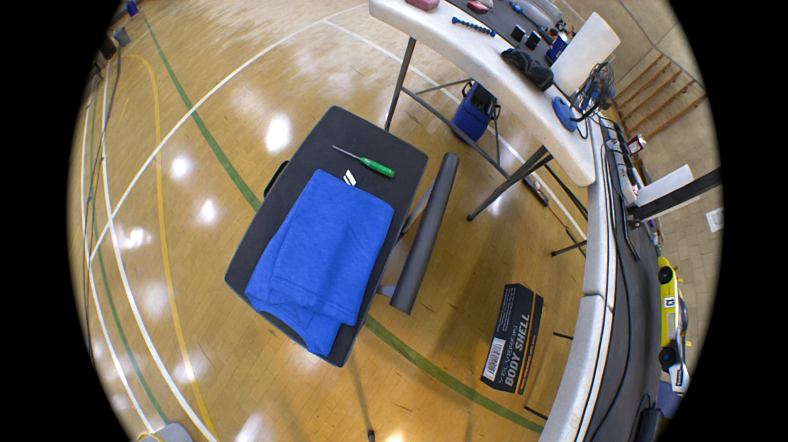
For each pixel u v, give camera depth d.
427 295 0.889
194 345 0.558
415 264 0.203
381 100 1.220
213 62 1.092
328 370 0.698
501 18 0.525
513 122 1.489
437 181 0.247
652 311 0.253
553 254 1.112
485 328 0.886
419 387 0.742
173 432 0.315
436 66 1.501
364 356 0.749
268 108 1.038
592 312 0.215
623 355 0.186
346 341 0.344
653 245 0.363
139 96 0.820
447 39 0.340
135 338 0.421
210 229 0.750
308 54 1.267
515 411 0.751
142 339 0.441
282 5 1.534
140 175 0.680
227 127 0.939
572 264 1.155
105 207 0.510
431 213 0.226
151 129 0.786
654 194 0.297
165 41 1.100
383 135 0.512
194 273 0.663
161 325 0.517
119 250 0.507
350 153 0.467
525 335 0.676
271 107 1.044
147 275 0.557
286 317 0.329
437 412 0.711
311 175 0.436
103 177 0.540
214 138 0.898
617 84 4.315
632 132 3.227
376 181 0.465
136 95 0.813
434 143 1.186
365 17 1.620
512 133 1.428
